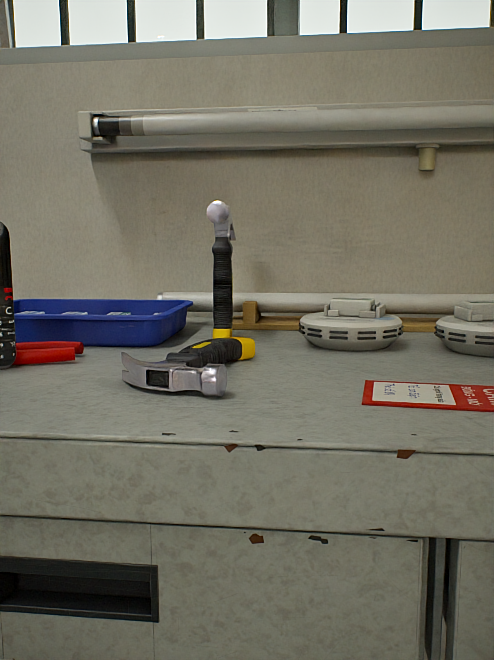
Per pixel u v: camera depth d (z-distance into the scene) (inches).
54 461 14.57
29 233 36.38
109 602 15.62
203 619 14.97
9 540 15.29
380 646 14.52
